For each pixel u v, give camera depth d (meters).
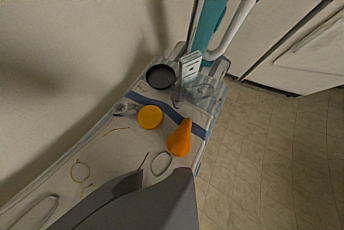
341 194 0.987
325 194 0.979
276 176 1.001
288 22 0.811
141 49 0.397
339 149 1.105
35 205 0.227
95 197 0.071
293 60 0.947
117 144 0.264
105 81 0.323
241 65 1.165
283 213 0.919
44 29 0.207
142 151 0.257
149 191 0.067
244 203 0.923
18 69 0.205
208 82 0.341
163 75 0.349
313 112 1.236
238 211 0.905
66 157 0.255
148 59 0.458
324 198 0.970
